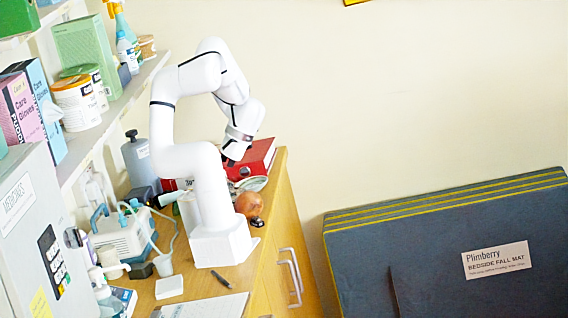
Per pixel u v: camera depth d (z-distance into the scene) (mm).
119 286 2470
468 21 3091
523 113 3169
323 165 3267
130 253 2554
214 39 2517
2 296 1624
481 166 3232
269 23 3135
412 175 3258
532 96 3150
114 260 2510
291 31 3139
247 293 2247
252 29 3145
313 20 3123
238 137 2666
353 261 3162
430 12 3091
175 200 2836
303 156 3263
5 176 1691
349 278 3181
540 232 3091
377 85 3173
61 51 2599
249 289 2274
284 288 2750
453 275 3154
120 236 2543
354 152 3247
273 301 2552
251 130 2671
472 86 3153
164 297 2338
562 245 3099
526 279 3142
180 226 2765
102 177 2810
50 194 1849
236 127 2663
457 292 3171
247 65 3182
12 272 1619
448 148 3221
